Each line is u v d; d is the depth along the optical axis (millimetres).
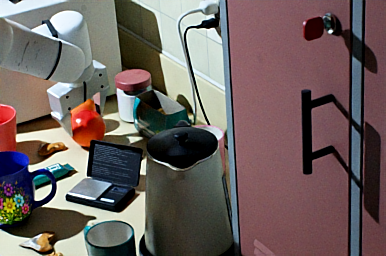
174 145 1536
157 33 2208
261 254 1406
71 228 1749
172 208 1534
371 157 1099
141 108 2033
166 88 2226
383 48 1022
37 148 2042
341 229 1199
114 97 2246
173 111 2046
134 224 1746
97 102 2014
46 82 2123
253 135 1324
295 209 1284
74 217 1783
